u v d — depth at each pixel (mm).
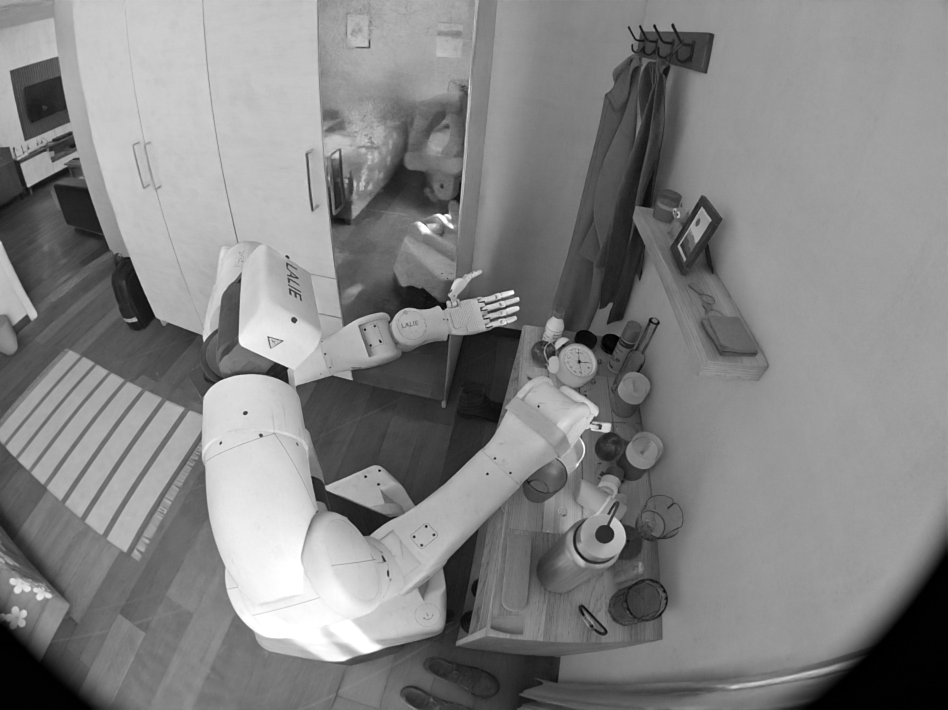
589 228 1404
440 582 822
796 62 417
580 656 660
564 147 1568
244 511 219
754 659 215
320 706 618
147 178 1372
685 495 565
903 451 175
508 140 1603
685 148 864
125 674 485
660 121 846
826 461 277
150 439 1342
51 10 2785
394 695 687
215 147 1226
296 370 693
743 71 582
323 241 1340
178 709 460
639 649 458
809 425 327
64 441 1175
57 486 980
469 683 706
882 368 235
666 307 875
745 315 536
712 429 552
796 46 411
